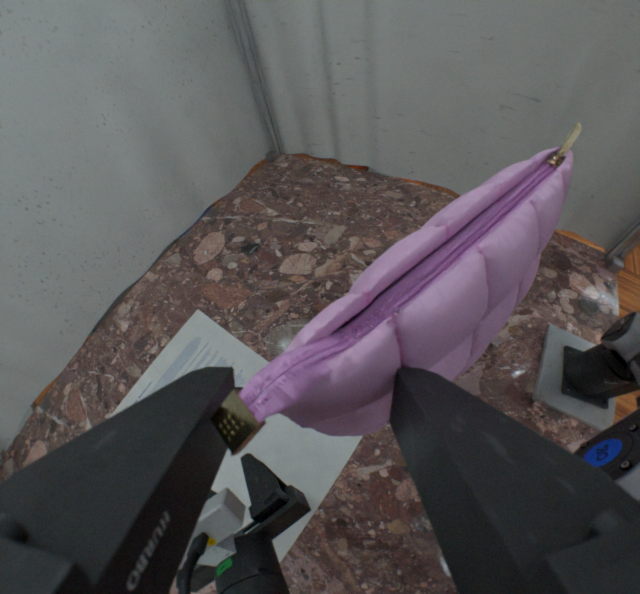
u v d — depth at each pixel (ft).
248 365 1.461
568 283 1.450
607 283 1.400
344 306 0.287
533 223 0.336
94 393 1.467
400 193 2.083
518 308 1.418
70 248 1.441
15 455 1.255
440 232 0.333
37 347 1.384
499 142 1.505
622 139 1.015
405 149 1.949
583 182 1.329
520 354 1.277
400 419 0.278
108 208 1.556
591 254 1.537
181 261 1.999
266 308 1.651
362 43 1.456
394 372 0.297
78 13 0.863
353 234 1.893
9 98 0.814
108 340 1.684
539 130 1.277
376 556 0.903
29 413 4.087
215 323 1.640
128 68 1.248
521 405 1.142
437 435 0.188
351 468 1.120
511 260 0.320
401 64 1.426
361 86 1.731
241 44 1.699
